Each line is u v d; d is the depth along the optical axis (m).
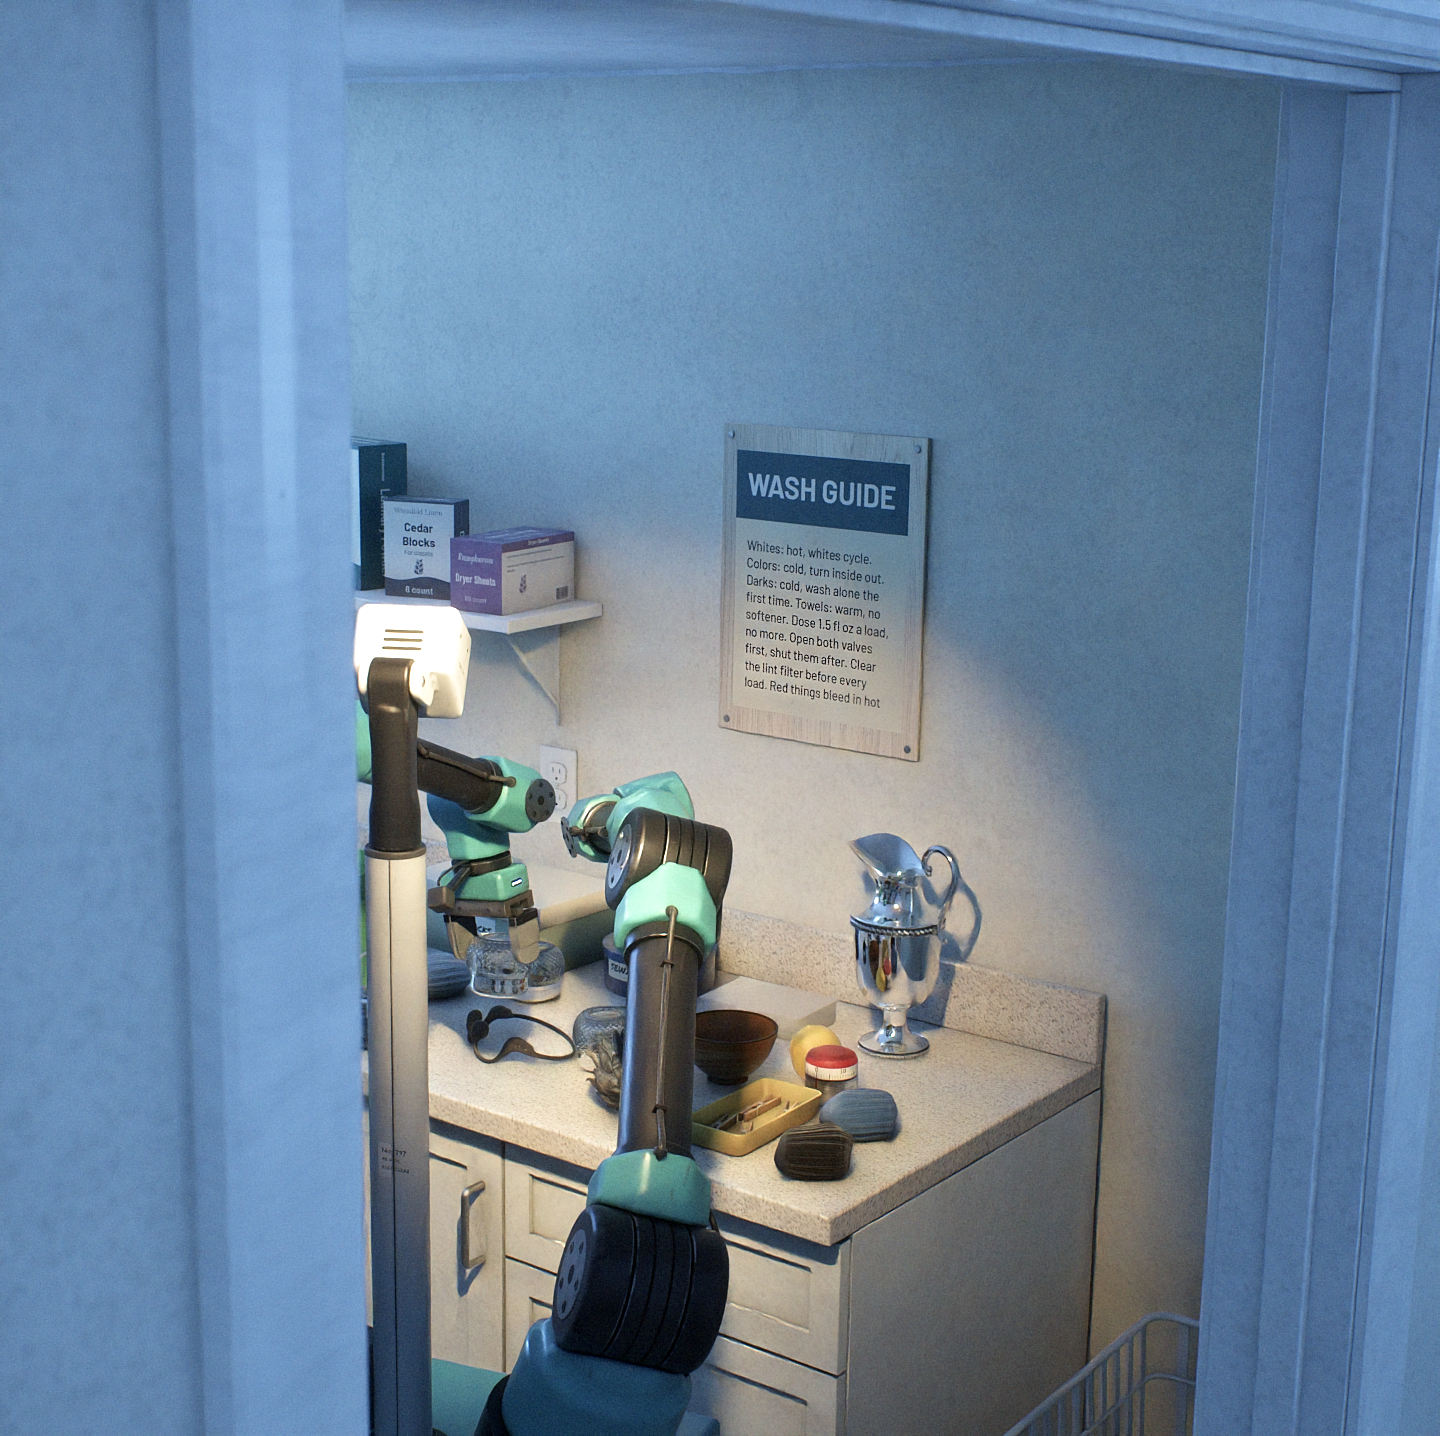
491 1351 2.837
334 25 0.671
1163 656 2.797
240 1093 0.694
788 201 3.013
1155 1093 2.902
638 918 2.279
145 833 0.672
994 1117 2.737
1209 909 2.816
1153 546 2.782
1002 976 2.971
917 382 2.941
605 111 3.167
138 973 0.678
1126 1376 2.739
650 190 3.143
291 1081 0.714
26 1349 0.665
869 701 3.055
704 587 3.198
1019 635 2.912
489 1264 2.814
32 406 0.620
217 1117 0.696
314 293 0.679
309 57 0.665
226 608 0.663
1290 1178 1.550
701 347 3.135
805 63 2.951
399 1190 2.052
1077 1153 2.904
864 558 3.023
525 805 2.636
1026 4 0.990
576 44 2.678
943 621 2.976
